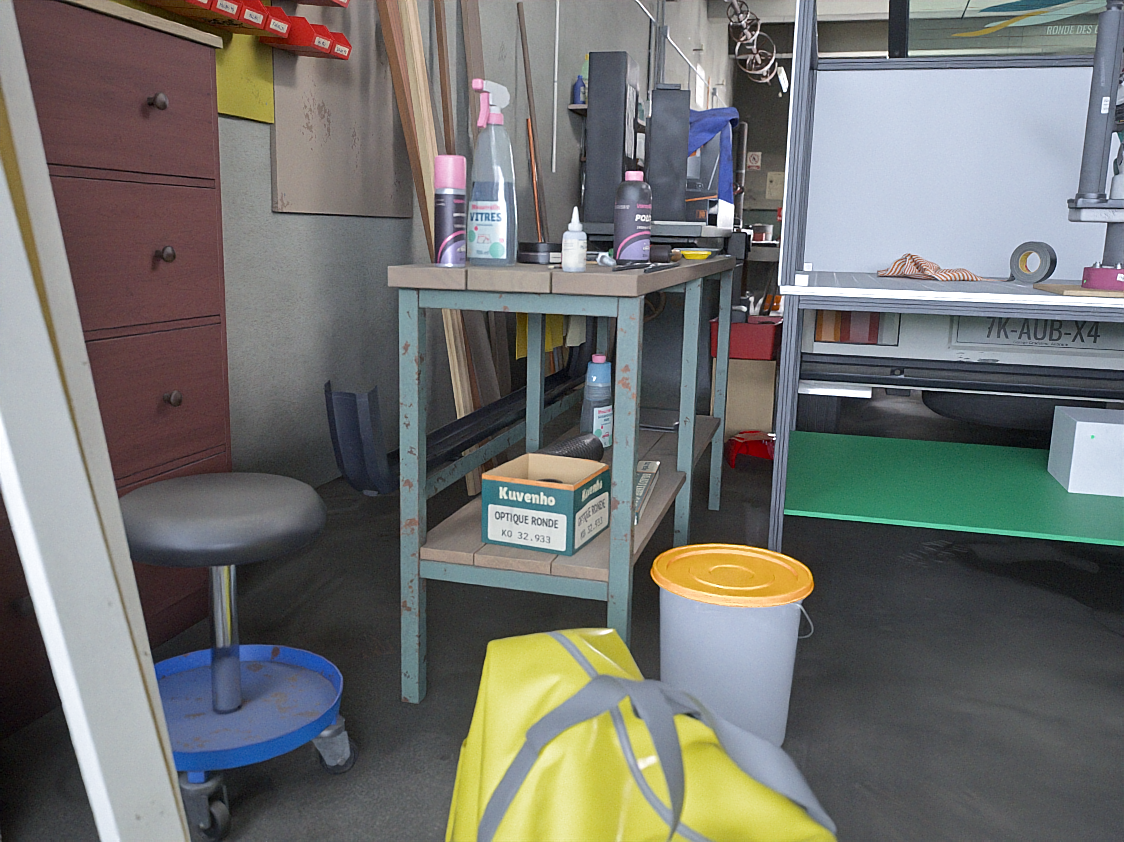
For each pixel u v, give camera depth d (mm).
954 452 2962
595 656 1216
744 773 1037
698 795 1027
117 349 1786
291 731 1396
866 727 1742
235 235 2698
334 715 1500
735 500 3212
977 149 2979
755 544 2759
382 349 3644
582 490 1724
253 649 1679
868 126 3047
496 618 2187
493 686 1200
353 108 3252
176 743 1407
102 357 1750
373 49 3358
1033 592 2437
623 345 1565
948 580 2507
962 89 2961
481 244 1684
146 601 1916
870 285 2280
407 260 3800
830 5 10813
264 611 2193
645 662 1983
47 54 1580
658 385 4657
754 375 4021
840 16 10900
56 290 1078
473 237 1690
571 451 2164
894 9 3509
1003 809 1501
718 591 1592
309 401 3154
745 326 4001
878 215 3085
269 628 2102
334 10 3086
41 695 1698
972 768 1615
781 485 2256
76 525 885
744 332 4008
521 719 1148
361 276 3438
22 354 860
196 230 1981
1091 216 2084
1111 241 2115
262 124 2784
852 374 3266
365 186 3375
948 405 3461
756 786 1009
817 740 1693
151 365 1879
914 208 3054
